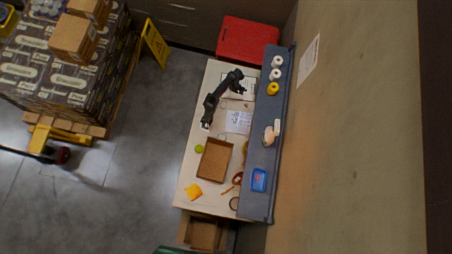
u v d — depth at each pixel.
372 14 0.924
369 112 0.811
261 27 2.493
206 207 1.943
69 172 2.710
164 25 2.906
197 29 2.861
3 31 2.907
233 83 1.905
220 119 2.155
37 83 2.216
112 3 2.497
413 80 0.653
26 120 2.673
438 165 0.494
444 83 0.521
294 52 1.931
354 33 1.031
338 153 0.948
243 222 2.448
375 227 0.672
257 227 1.884
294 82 1.750
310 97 1.374
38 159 2.398
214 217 2.735
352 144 0.868
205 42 3.054
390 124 0.702
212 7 2.512
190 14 2.661
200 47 3.167
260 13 2.466
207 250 2.377
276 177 1.613
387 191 0.658
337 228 0.847
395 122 0.684
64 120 2.716
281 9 2.372
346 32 1.107
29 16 2.387
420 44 0.611
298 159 1.349
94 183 2.706
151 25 2.730
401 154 0.638
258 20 2.557
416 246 0.540
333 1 1.347
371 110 0.803
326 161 1.029
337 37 1.191
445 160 0.482
